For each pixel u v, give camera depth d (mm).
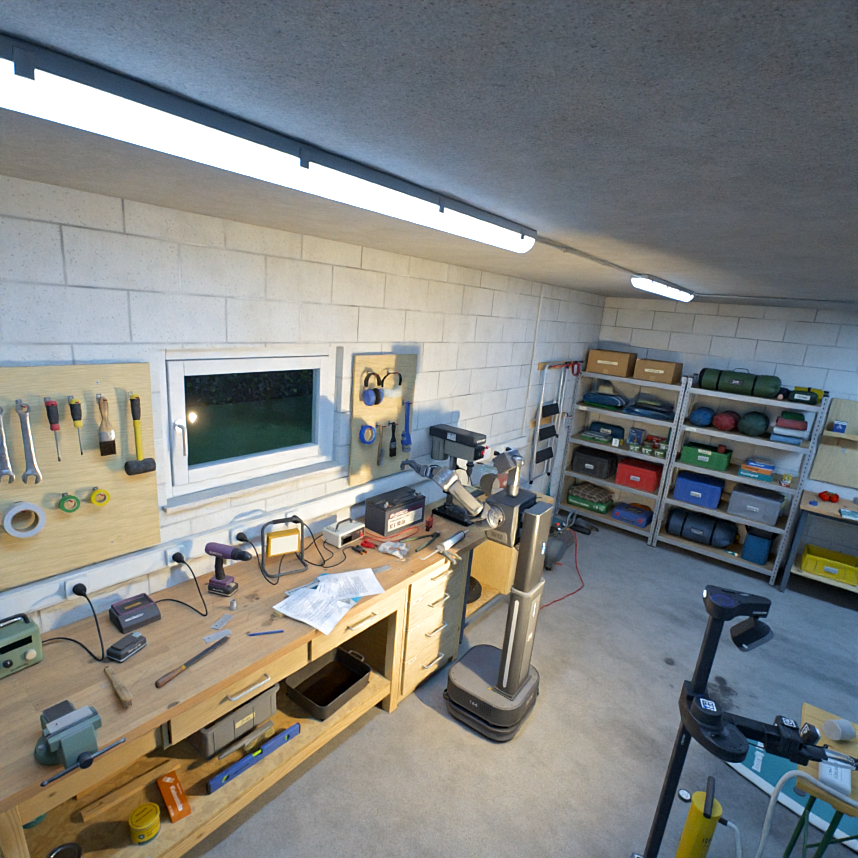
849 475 4480
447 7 492
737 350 4896
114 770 1564
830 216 1172
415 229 1946
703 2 450
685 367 5212
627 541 5275
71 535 1851
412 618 2700
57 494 1785
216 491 2350
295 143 949
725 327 4931
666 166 920
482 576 3928
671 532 5127
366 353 2899
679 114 692
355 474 3003
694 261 2140
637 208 1272
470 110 743
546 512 2451
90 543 1910
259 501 2540
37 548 1772
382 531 2930
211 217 2030
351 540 2797
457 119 783
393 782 2367
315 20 534
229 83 715
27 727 1470
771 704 3076
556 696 3008
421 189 1243
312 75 668
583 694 3042
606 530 5514
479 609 3605
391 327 3013
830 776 1663
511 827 2201
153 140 784
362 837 2104
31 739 1433
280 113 818
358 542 2834
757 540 4638
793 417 4356
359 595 2315
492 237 1560
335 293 2622
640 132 770
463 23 518
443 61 602
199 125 811
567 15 489
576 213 1398
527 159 954
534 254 2406
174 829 1859
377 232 2114
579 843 2155
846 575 4244
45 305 1663
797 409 4665
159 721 1570
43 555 1792
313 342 2583
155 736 1655
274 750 2230
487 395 4068
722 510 4812
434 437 3506
